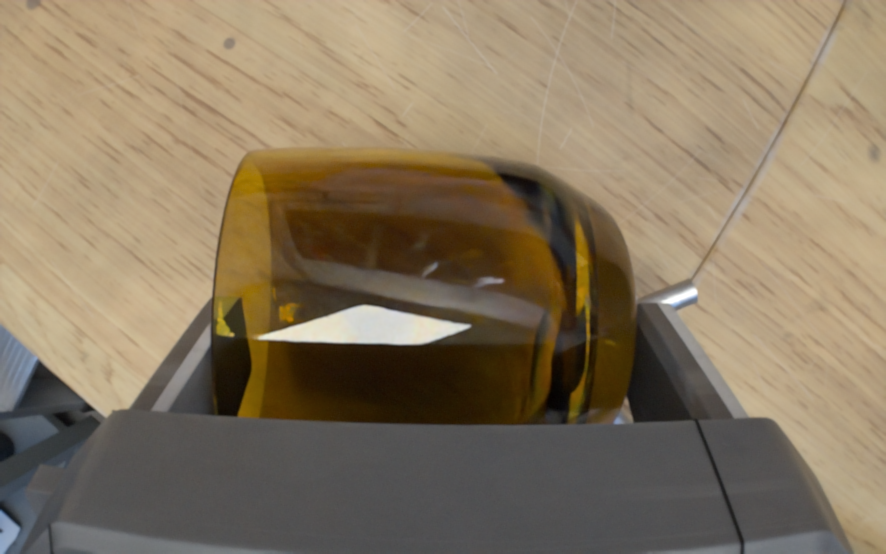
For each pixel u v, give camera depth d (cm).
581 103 19.7
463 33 19.7
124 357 20.2
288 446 8.0
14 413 87.4
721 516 6.8
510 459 7.8
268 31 19.7
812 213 19.8
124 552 6.5
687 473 7.4
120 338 20.2
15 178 20.0
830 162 19.7
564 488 7.3
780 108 19.7
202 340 12.6
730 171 19.8
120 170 19.9
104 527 6.6
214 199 20.0
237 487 7.3
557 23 19.6
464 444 8.0
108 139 19.9
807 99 19.6
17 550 100.9
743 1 19.5
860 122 19.6
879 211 19.7
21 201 20.0
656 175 19.8
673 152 19.8
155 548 6.5
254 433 8.2
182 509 6.9
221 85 19.8
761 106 19.7
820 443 20.1
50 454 91.8
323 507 7.1
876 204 19.7
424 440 8.1
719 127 19.7
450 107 19.8
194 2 19.7
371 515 7.0
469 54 19.7
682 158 19.8
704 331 20.0
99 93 19.9
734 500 7.0
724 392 10.8
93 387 20.2
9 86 19.9
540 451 7.9
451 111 19.8
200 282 20.1
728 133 19.7
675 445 7.9
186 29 19.7
